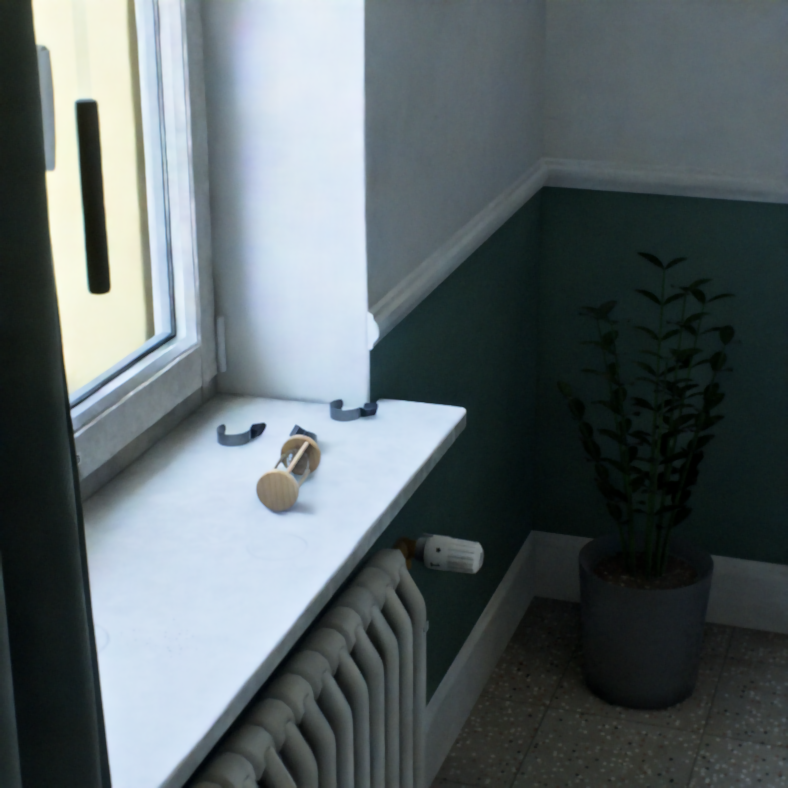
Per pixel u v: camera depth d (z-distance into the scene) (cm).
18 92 103.3
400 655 225.4
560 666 335.3
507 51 295.9
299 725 197.7
